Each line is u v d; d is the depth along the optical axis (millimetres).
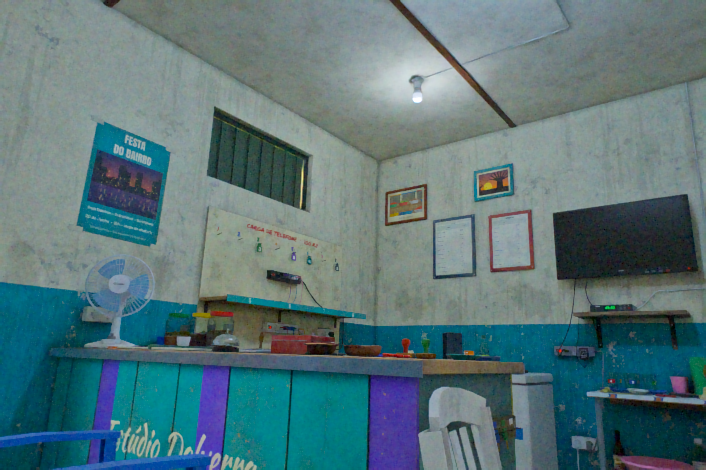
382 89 3207
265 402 1308
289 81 3151
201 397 1472
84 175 2319
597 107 3314
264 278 3117
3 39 2121
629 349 2906
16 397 2001
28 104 2166
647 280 2924
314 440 1188
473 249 3631
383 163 4344
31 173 2142
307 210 3588
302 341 1811
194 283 2722
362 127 3747
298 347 1815
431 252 3857
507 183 3584
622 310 2794
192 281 2713
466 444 954
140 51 2632
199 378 1503
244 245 3020
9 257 2039
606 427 2894
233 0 2447
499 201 3599
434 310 3734
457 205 3804
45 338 2108
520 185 3527
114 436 1495
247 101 3204
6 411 1969
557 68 2919
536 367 3200
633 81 3029
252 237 3079
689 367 2717
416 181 4087
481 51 2781
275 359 1281
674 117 3021
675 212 2813
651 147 3062
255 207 3148
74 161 2291
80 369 1966
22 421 2008
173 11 2543
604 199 3164
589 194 3226
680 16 2461
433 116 3541
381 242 4174
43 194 2169
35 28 2229
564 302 3179
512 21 2530
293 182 3579
